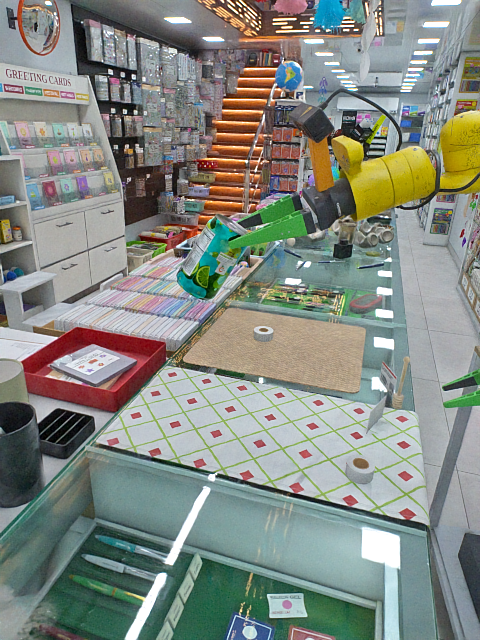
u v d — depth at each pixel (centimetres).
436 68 653.9
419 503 64.3
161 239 496.2
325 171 59.1
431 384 265.7
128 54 420.9
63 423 82.3
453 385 75.3
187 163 578.2
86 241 361.7
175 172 582.4
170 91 500.1
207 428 78.9
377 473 70.0
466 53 509.7
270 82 715.8
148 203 525.4
